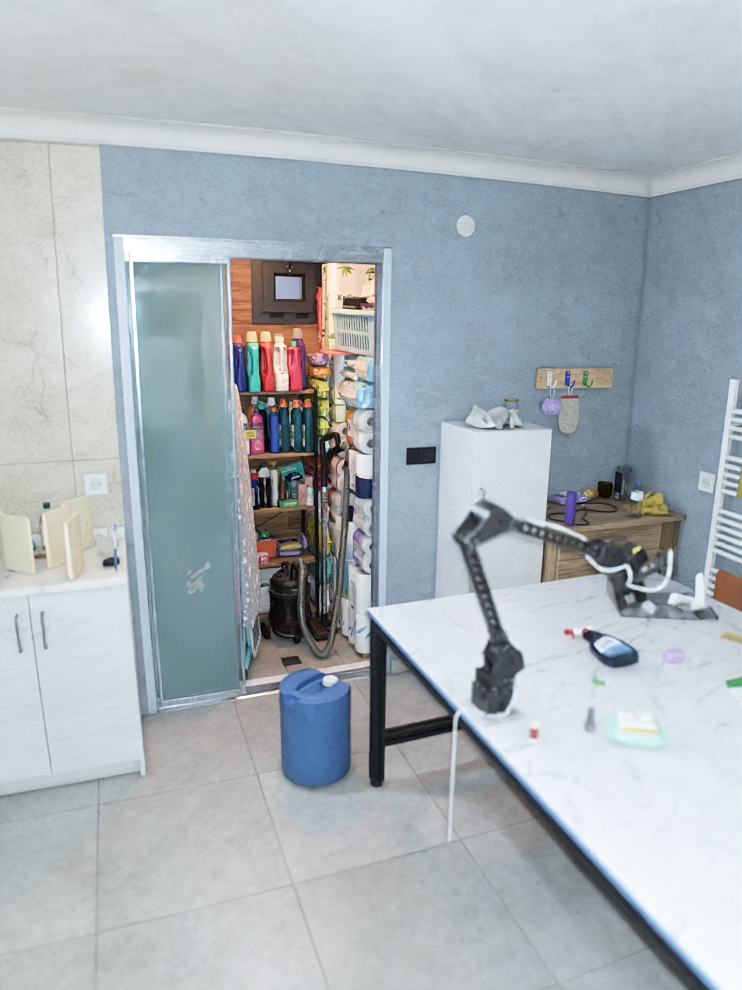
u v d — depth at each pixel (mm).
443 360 3212
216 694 3218
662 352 3416
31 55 1851
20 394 2615
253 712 3141
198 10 1595
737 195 2911
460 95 2202
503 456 3042
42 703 2447
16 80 2046
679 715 1819
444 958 1898
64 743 2509
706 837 1370
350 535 3733
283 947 1926
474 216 3099
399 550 3366
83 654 2459
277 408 4101
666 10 1544
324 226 2874
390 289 3039
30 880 2133
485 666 1841
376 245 2972
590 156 2956
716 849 1336
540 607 2529
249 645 3695
